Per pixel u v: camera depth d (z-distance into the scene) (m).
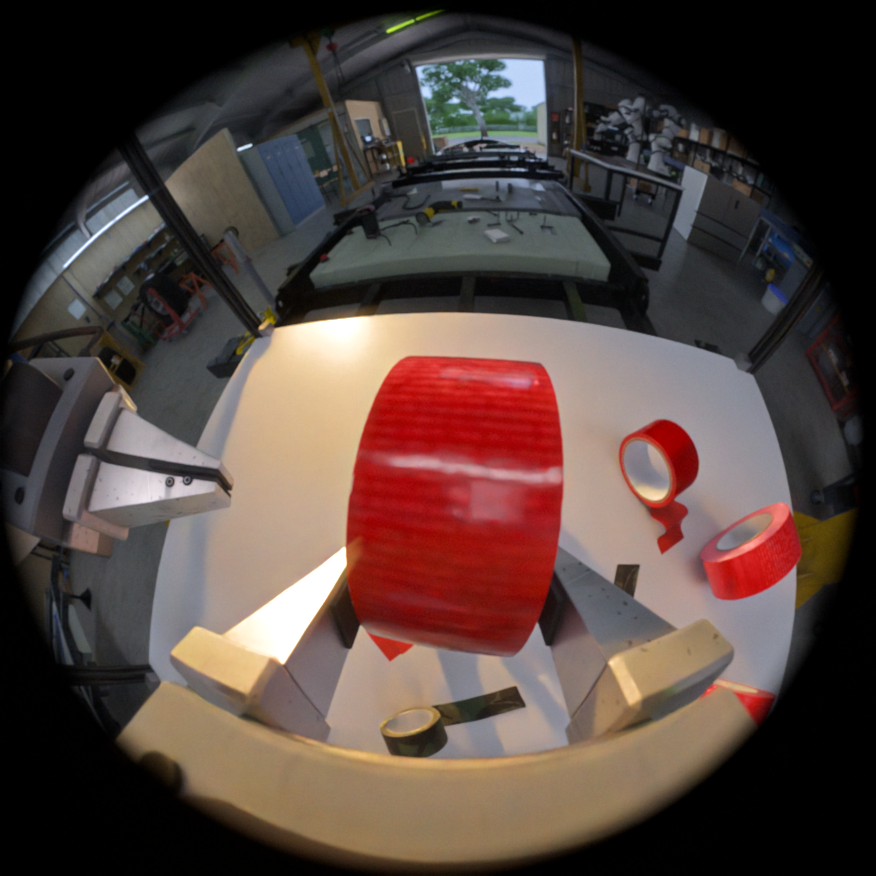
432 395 0.071
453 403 0.068
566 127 3.597
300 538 0.317
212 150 1.626
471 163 1.927
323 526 0.319
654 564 0.226
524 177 1.669
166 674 0.227
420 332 0.440
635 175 1.033
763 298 1.177
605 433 0.307
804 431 0.684
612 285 0.769
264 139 3.316
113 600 1.034
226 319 2.287
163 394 1.984
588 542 0.257
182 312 2.398
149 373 2.427
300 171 2.907
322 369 0.445
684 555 0.218
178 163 1.972
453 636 0.062
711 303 1.291
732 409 0.273
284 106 2.589
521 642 0.059
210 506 0.081
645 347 0.354
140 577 1.101
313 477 0.353
